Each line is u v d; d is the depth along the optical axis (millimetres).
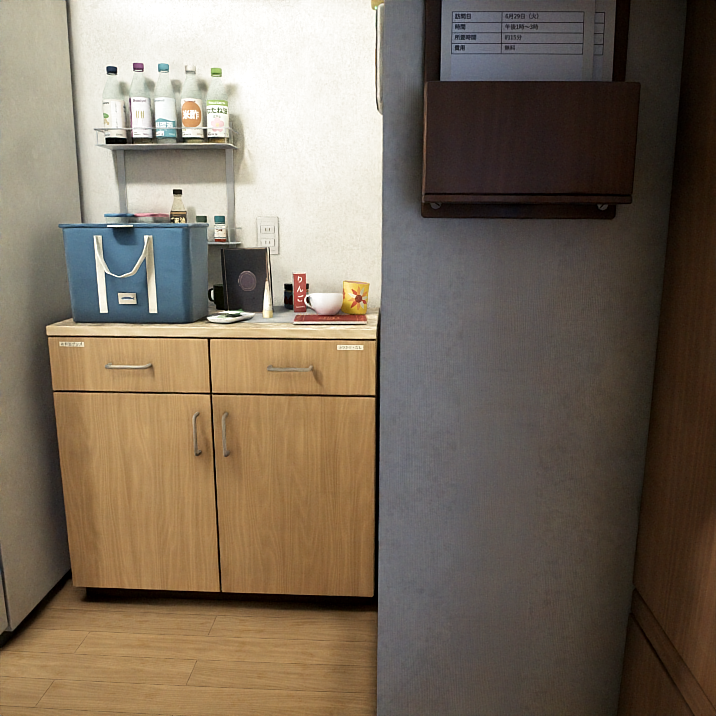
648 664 508
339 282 2330
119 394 1927
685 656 445
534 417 525
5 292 1844
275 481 1962
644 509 524
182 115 2152
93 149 2271
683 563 452
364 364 1874
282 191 2273
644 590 520
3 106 1812
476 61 459
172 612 2057
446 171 452
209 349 1898
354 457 1934
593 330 508
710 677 409
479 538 549
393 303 511
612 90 436
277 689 1718
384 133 485
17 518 1916
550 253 498
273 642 1913
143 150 2265
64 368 1918
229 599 2125
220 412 1924
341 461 1939
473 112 443
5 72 1817
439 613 565
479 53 459
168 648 1880
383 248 502
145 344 1891
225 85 2208
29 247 1964
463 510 544
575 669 571
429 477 540
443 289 507
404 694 584
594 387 518
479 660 573
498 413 526
